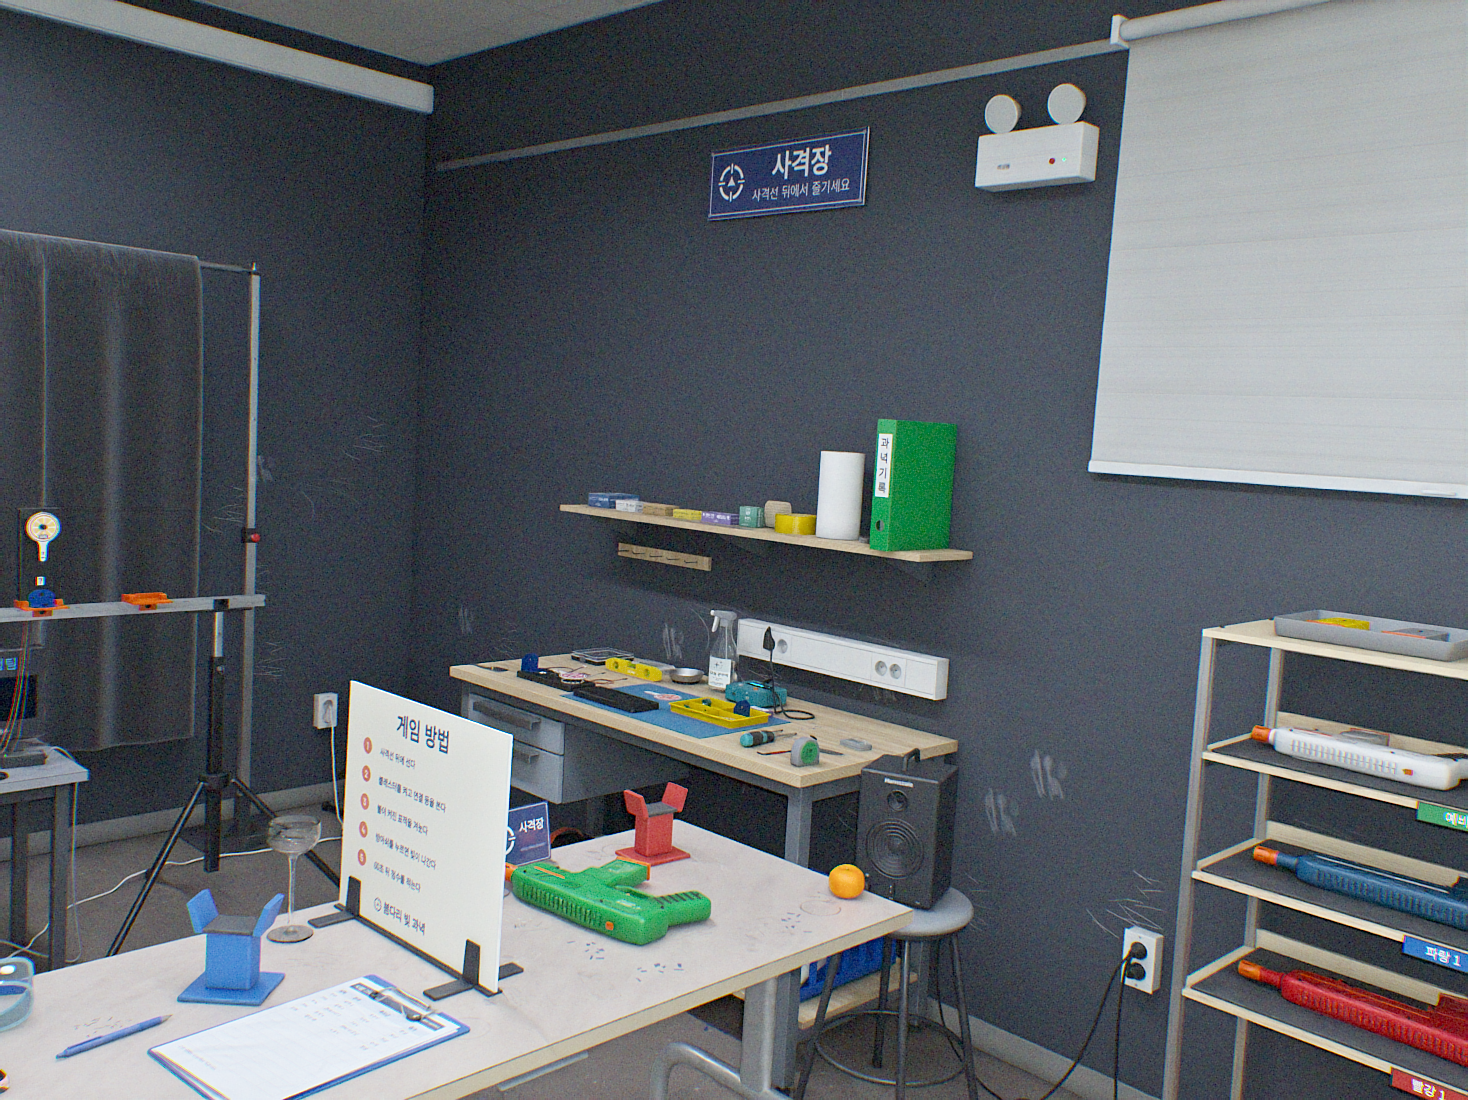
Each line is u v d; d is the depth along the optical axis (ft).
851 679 11.335
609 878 7.006
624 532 13.442
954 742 10.707
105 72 13.591
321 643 15.977
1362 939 8.559
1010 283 10.295
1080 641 9.940
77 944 11.762
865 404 11.367
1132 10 9.517
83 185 13.552
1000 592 10.435
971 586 10.631
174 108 14.102
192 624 14.045
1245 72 8.903
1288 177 8.707
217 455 14.820
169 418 13.619
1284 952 8.774
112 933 12.030
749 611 12.447
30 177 13.205
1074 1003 10.072
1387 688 8.401
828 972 9.537
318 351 15.538
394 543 16.535
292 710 15.806
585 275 14.076
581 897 6.713
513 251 14.996
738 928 6.812
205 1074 5.030
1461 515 8.074
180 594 13.915
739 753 9.895
